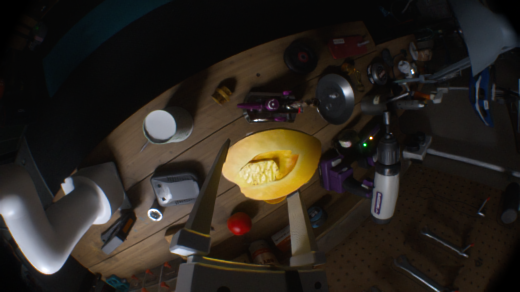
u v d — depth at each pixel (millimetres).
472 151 253
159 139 207
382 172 236
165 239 334
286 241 389
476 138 260
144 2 741
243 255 411
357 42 401
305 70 350
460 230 142
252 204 393
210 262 66
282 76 356
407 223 274
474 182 182
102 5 562
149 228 316
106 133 899
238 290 53
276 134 132
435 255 153
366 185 304
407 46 610
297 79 370
